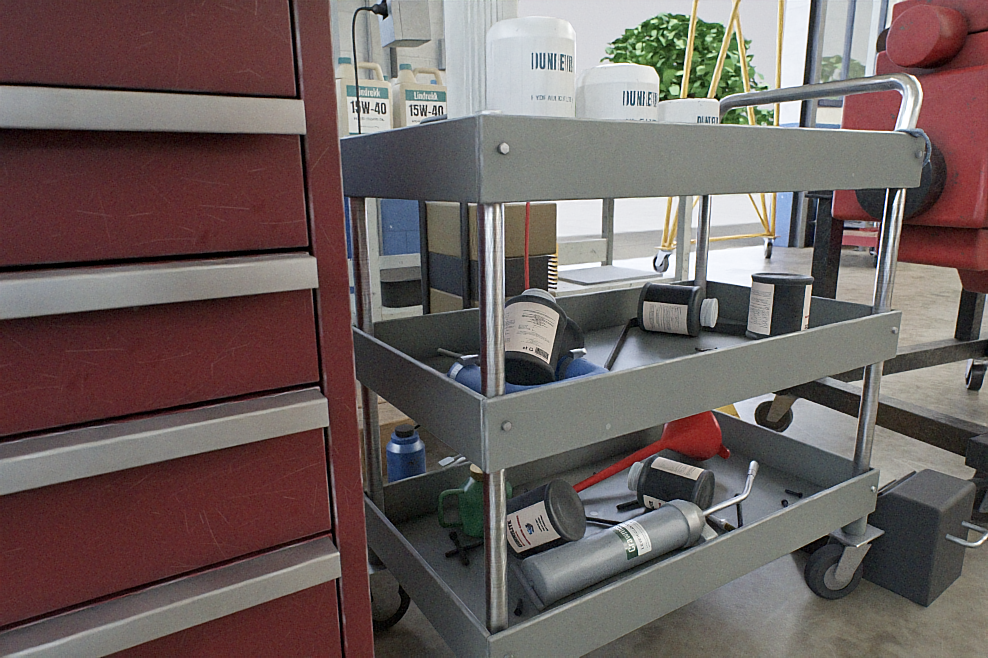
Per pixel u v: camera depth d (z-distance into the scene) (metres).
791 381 0.891
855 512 1.060
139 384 0.458
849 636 1.041
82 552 0.459
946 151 1.349
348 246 3.940
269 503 0.525
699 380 0.788
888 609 1.104
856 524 1.090
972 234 1.403
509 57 0.636
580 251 3.450
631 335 1.166
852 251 6.100
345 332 0.531
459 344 1.064
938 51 1.325
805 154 0.811
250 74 0.457
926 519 1.082
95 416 0.447
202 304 0.469
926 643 1.023
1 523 0.430
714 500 1.123
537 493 0.915
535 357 0.800
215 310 0.475
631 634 1.052
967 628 1.055
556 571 0.840
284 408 0.486
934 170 1.336
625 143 0.656
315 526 0.550
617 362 0.999
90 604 0.470
